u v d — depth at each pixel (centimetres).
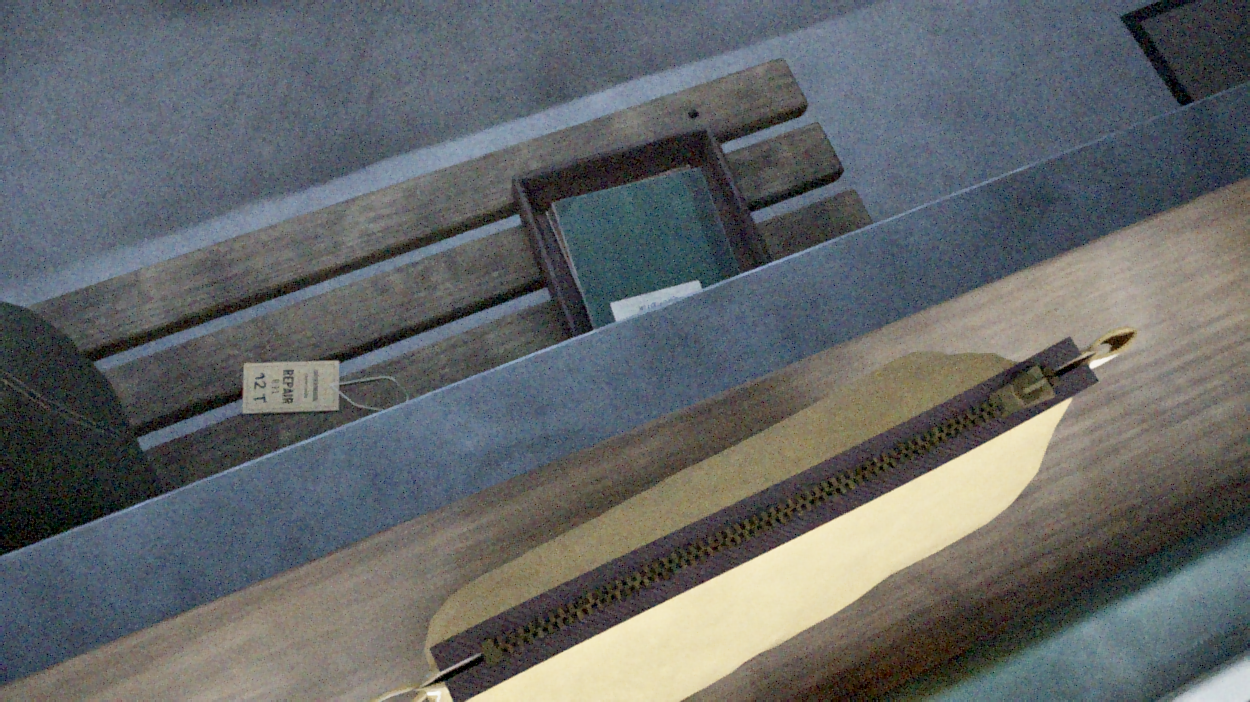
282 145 147.0
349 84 151.3
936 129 161.6
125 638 35.2
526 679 26.3
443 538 37.5
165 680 34.9
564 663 26.7
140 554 42.7
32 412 65.7
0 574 41.8
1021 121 164.1
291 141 147.4
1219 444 42.6
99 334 90.4
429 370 93.1
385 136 149.5
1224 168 55.6
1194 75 170.8
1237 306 44.8
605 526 31.1
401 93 151.9
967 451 27.7
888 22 166.8
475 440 45.9
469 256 97.0
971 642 38.8
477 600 29.2
